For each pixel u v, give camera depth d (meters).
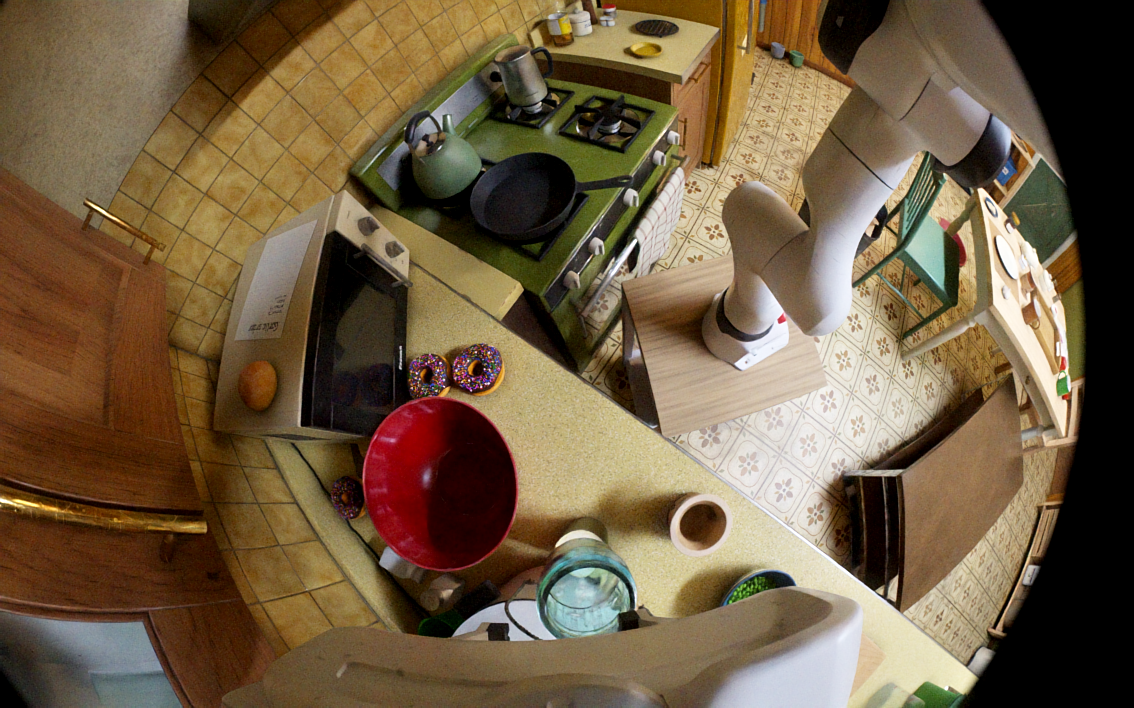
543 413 0.623
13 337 0.075
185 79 0.404
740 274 0.440
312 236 0.614
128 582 0.077
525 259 0.789
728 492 0.455
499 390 0.669
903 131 0.108
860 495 0.811
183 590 0.106
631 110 0.830
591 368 1.513
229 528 0.442
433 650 0.092
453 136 0.815
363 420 0.575
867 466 0.836
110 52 0.208
